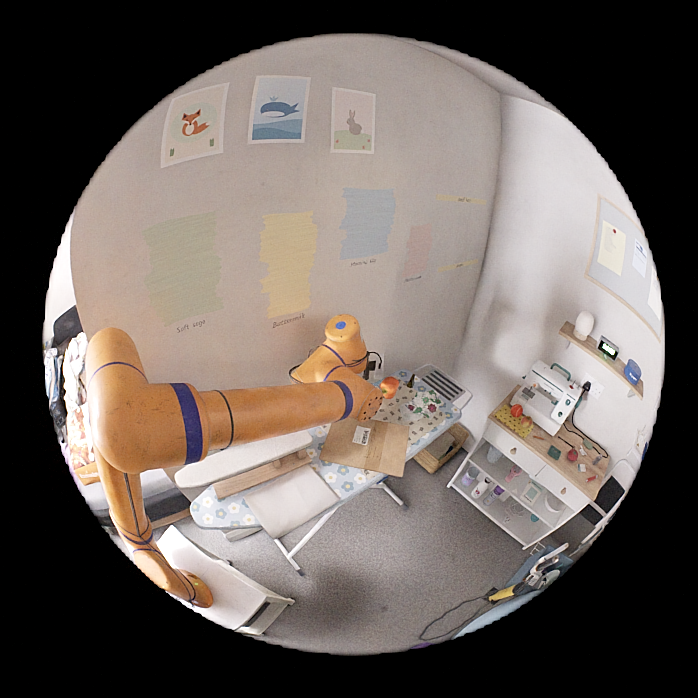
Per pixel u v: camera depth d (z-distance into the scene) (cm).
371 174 73.9
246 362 81.2
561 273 105.4
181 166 42.8
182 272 56.4
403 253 99.6
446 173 91.3
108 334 36.6
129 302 50.1
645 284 61.9
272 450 79.4
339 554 129.7
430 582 112.7
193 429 33.7
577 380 112.0
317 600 102.8
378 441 96.3
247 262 66.3
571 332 101.2
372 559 127.6
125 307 49.8
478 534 136.9
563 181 84.0
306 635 77.4
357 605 101.3
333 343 81.1
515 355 141.8
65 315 152.5
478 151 94.9
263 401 47.1
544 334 123.3
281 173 58.8
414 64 53.9
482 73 58.3
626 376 76.2
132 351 38.6
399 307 113.9
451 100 71.5
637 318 72.9
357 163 69.2
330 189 69.3
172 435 30.9
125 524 38.5
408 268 105.3
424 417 106.6
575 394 100.0
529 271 119.8
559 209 93.2
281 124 50.7
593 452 98.6
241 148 49.1
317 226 73.3
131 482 39.6
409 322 123.7
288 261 73.5
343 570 121.1
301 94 47.6
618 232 68.5
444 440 186.8
